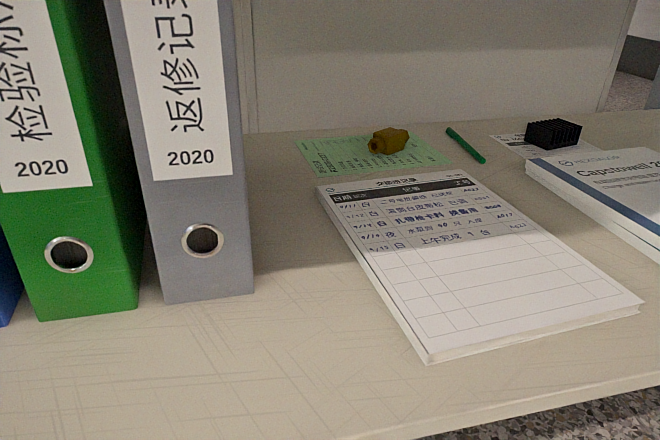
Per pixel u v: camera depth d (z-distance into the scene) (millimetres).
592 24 971
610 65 1029
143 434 296
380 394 327
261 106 890
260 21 816
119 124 426
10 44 283
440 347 350
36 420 303
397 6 859
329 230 518
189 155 343
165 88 316
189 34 303
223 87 325
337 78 898
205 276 398
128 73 306
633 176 606
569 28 963
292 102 900
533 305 395
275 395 324
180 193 356
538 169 630
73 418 305
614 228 524
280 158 697
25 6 275
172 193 354
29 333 371
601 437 551
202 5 297
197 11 298
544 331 380
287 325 385
